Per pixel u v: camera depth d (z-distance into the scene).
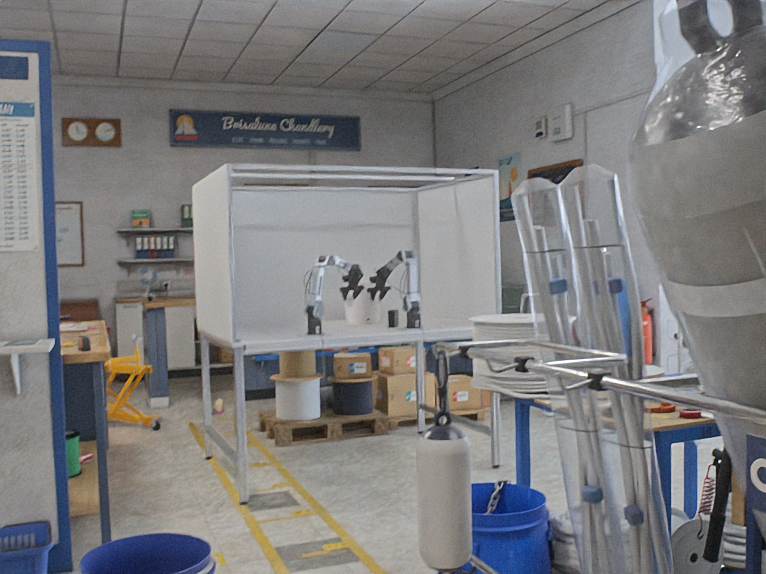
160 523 3.603
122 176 8.481
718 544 1.889
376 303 4.750
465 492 1.748
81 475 3.672
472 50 7.725
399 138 9.640
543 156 7.470
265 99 9.027
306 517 3.650
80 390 4.406
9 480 2.943
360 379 5.354
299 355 5.216
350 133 9.388
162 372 6.562
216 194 4.026
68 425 4.387
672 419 2.061
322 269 4.066
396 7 6.344
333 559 3.117
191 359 8.357
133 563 2.055
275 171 9.092
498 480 2.462
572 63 6.950
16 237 2.930
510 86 7.998
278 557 3.149
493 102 8.351
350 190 5.149
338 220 5.141
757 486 0.990
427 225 5.226
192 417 6.158
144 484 4.268
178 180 8.698
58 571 3.008
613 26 6.377
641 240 6.170
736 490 1.799
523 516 2.174
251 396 6.890
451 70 8.532
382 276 4.469
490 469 4.404
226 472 4.485
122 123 8.465
